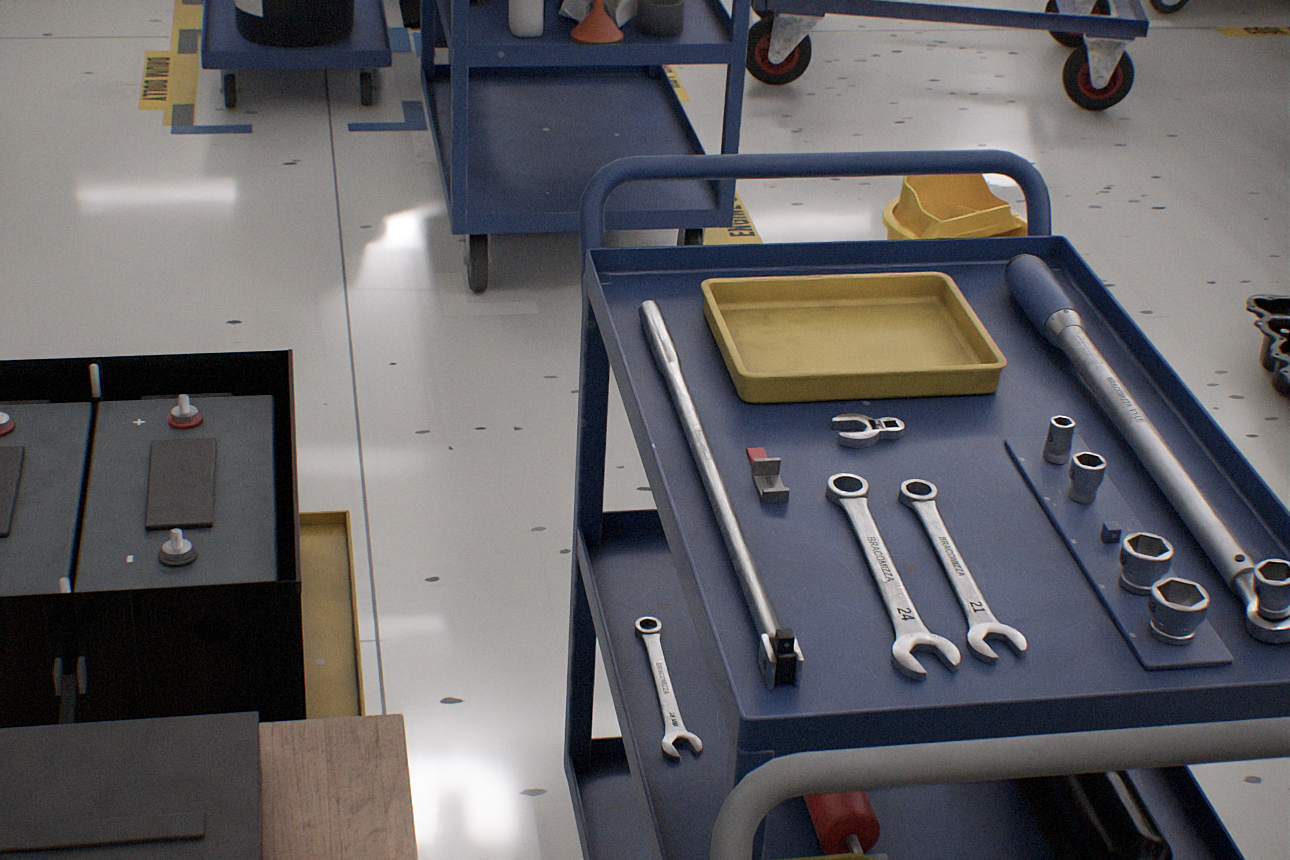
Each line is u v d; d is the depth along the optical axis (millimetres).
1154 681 1539
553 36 3721
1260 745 1333
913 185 3768
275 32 4666
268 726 1514
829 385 1880
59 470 1843
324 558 2127
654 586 2194
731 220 3837
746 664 1530
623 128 4229
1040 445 1830
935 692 1512
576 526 2240
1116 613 1605
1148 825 1771
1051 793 1919
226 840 1327
